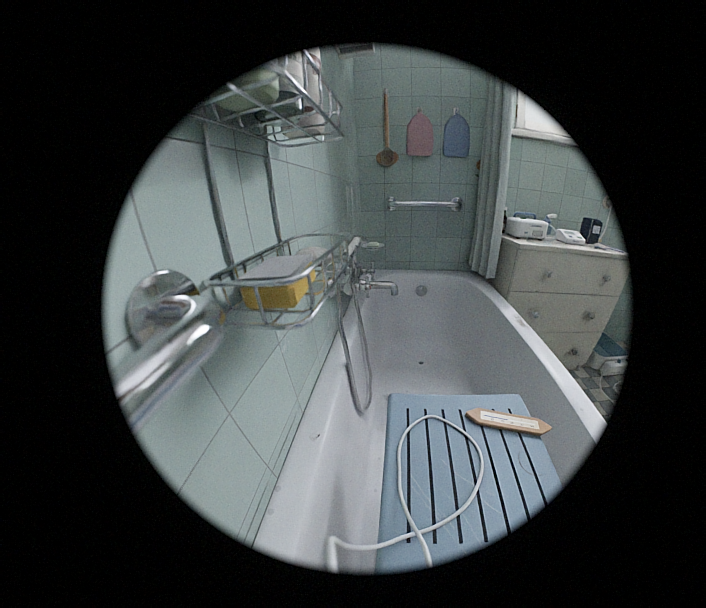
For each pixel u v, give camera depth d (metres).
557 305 0.947
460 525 0.256
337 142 0.665
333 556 0.089
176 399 0.165
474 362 1.033
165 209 0.149
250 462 0.266
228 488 0.215
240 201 0.249
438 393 0.994
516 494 0.281
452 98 0.850
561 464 0.397
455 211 1.126
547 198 1.002
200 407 0.193
